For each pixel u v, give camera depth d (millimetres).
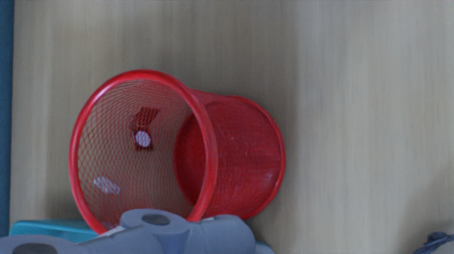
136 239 102
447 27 269
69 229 322
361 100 289
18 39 430
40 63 415
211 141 222
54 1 412
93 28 390
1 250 83
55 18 410
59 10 408
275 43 316
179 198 343
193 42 345
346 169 291
